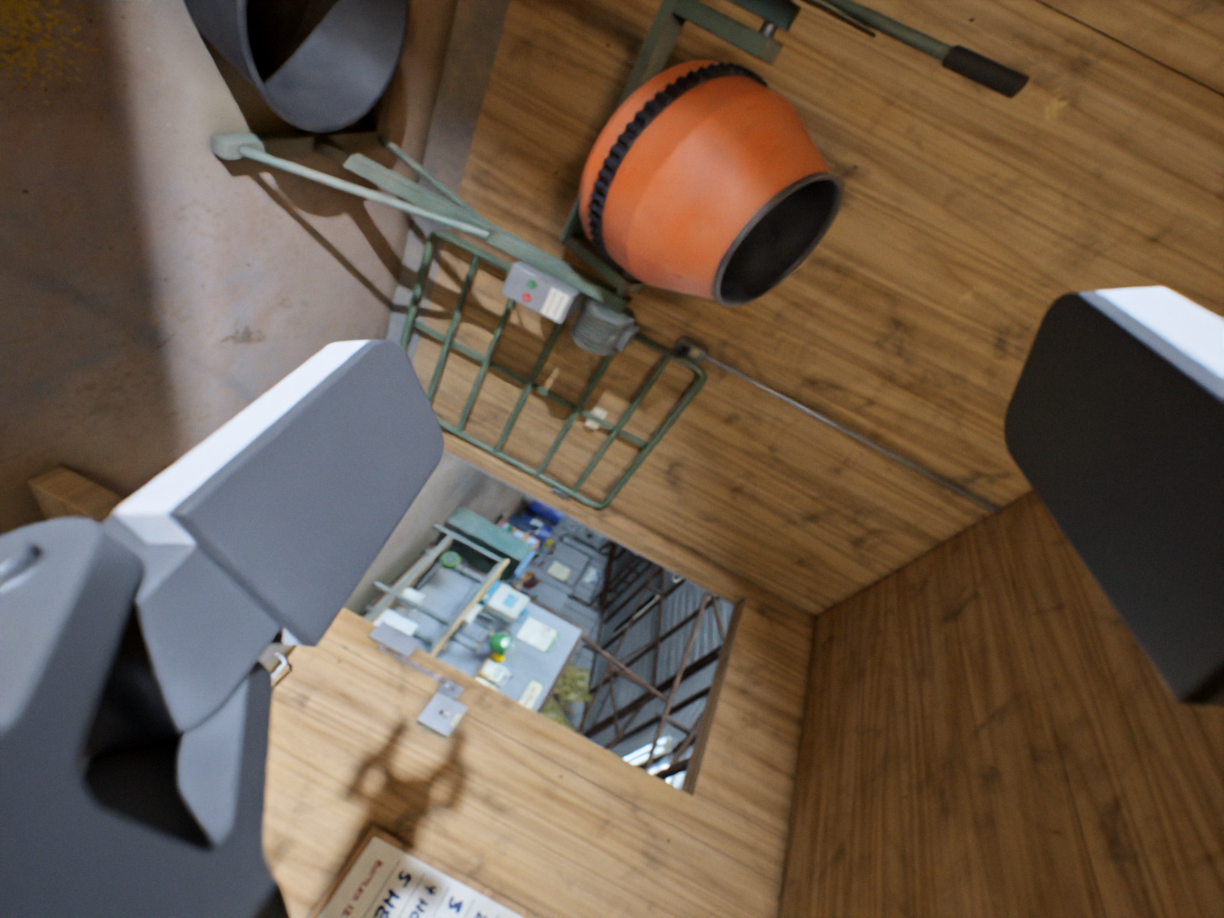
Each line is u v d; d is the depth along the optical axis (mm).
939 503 2097
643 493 2582
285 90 1224
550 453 2465
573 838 1664
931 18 1320
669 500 2553
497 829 1610
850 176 1565
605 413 2282
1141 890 1015
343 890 1385
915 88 1406
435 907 1426
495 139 1830
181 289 1437
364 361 66
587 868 1623
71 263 1166
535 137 1784
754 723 2162
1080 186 1414
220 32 1016
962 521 2111
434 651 5092
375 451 68
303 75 1265
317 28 1261
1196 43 1207
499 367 2314
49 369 1270
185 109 1168
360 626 1876
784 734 2176
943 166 1482
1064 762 1272
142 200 1210
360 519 65
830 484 2208
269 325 1809
